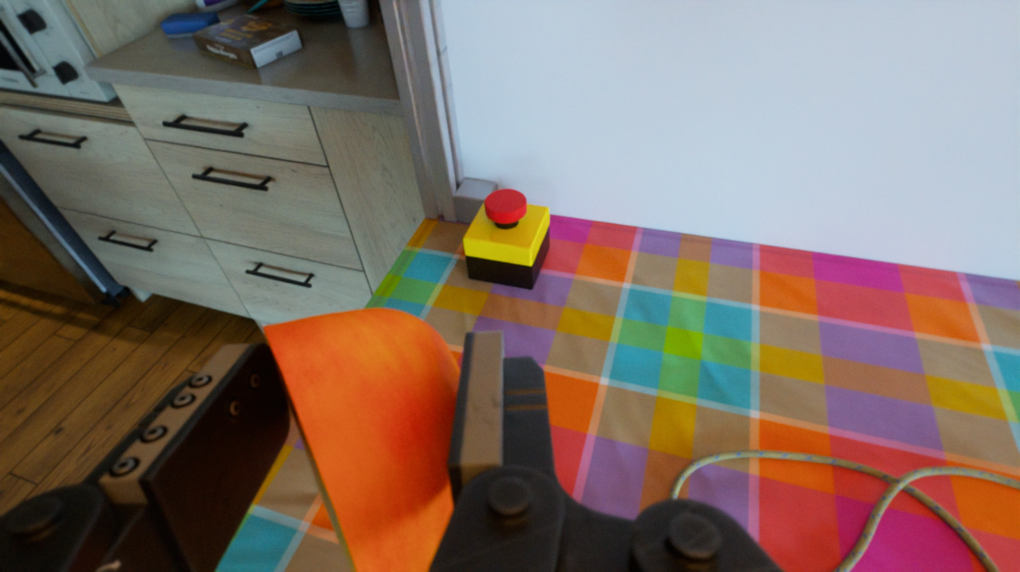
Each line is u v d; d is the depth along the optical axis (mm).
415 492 87
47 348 1791
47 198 1599
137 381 1668
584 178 564
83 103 1248
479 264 526
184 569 76
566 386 449
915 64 403
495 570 52
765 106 458
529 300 521
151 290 1780
